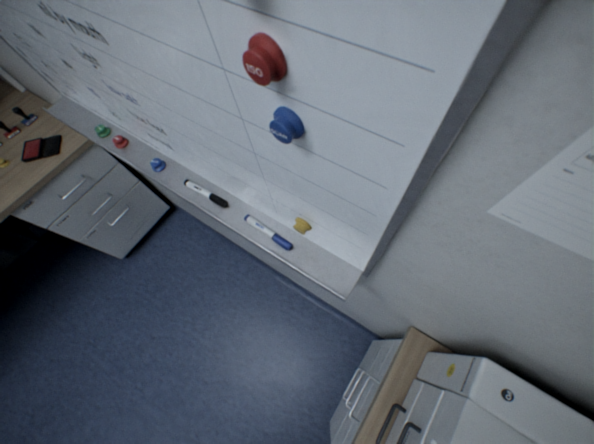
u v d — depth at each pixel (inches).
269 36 7.96
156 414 53.44
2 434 53.42
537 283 11.30
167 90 15.03
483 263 12.35
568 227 8.17
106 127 30.07
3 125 43.67
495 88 6.24
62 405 55.01
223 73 10.79
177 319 60.73
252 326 59.29
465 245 12.00
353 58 7.05
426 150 8.23
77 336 60.39
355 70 7.31
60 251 69.24
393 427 25.37
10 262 68.37
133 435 52.23
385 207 12.19
